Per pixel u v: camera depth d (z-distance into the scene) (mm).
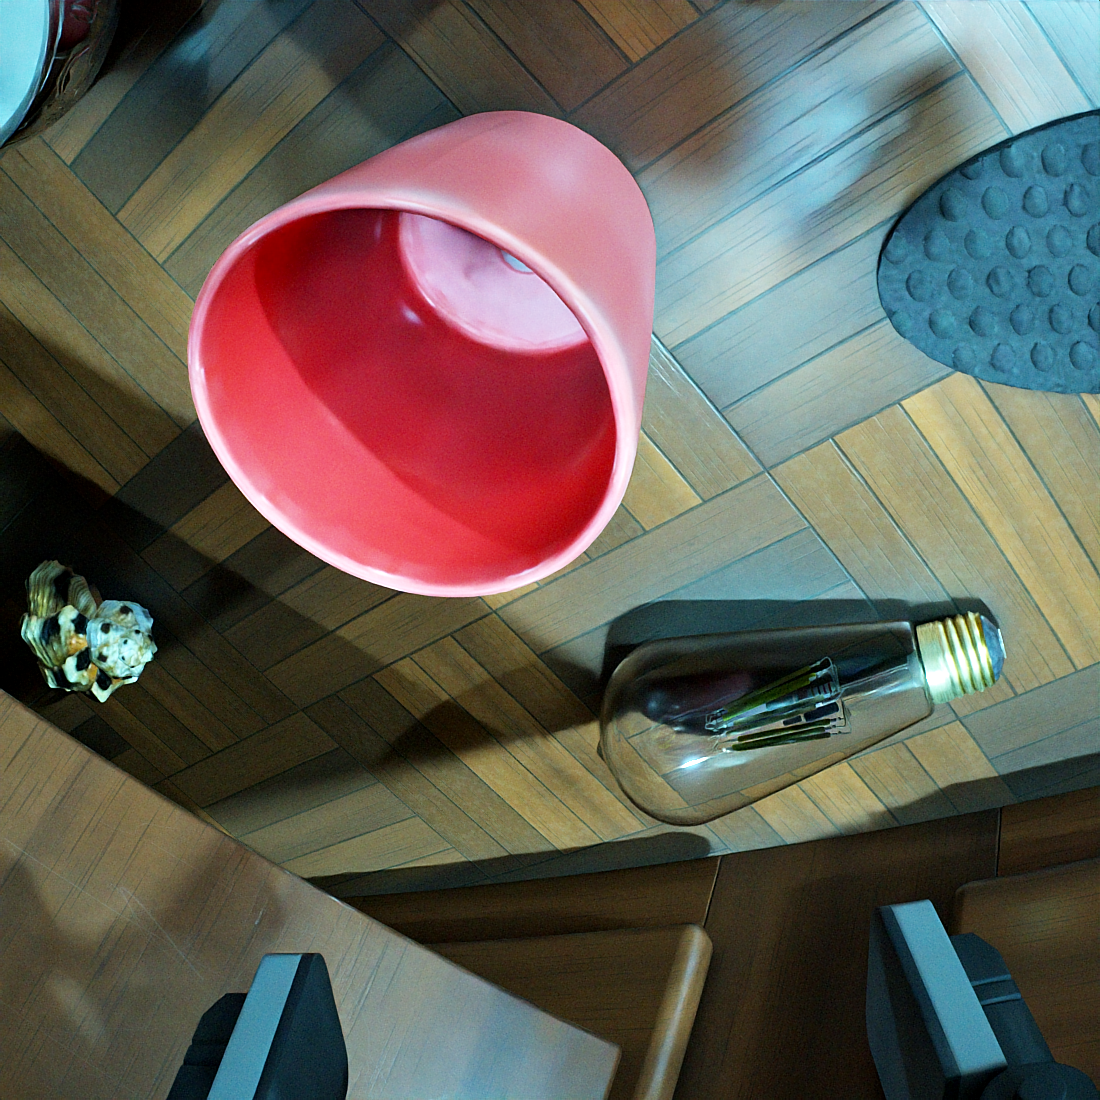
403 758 509
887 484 355
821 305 325
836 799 448
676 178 314
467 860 545
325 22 312
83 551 489
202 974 272
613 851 508
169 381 414
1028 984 334
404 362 342
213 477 437
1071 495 336
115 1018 254
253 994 131
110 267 389
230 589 474
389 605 452
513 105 314
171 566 477
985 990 122
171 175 359
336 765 528
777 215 312
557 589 421
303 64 322
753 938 442
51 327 414
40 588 475
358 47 315
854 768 434
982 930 362
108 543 480
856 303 321
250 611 479
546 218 248
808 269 319
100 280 394
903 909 134
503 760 490
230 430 292
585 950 455
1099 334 297
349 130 332
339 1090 140
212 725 539
